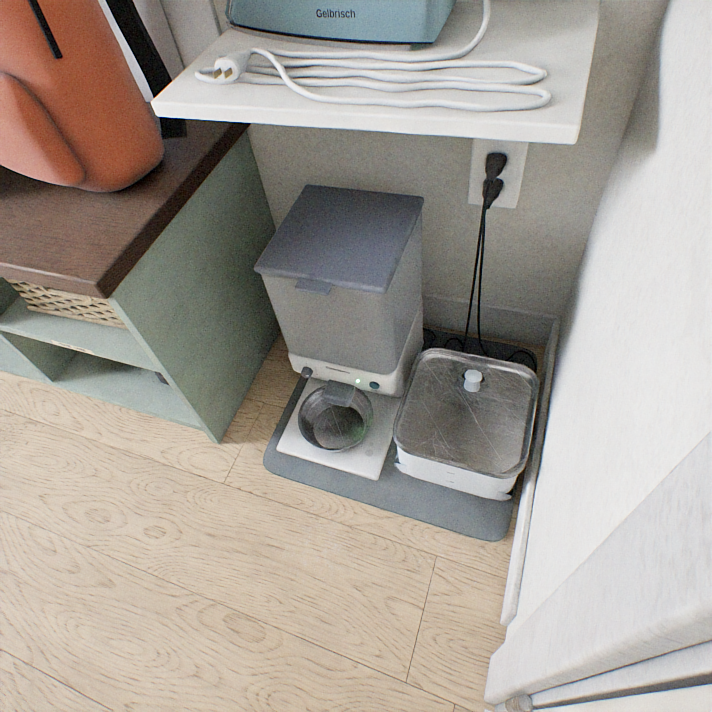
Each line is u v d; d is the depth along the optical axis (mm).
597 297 563
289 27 575
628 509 286
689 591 155
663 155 393
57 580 851
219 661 745
